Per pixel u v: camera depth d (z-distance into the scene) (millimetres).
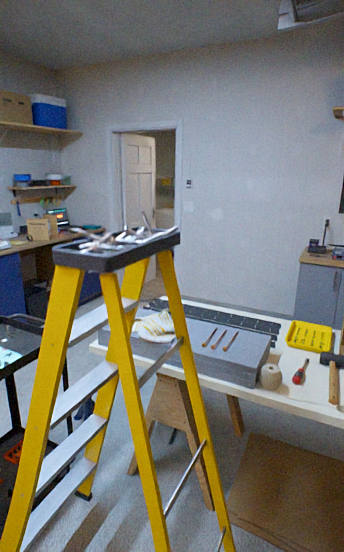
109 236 837
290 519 1617
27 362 1419
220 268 3664
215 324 1681
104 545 1522
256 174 3250
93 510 1666
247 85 3085
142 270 1131
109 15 2557
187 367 1138
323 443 2091
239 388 1342
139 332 1526
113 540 1540
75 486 1464
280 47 2893
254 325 1825
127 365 834
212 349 1448
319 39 2763
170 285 1070
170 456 1988
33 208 3992
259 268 3470
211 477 1241
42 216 3737
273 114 3051
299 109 2948
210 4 2381
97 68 3718
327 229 3094
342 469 1885
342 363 1462
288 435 2154
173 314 1099
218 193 3464
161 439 2114
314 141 2960
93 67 3736
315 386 1360
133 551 1500
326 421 1207
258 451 1999
